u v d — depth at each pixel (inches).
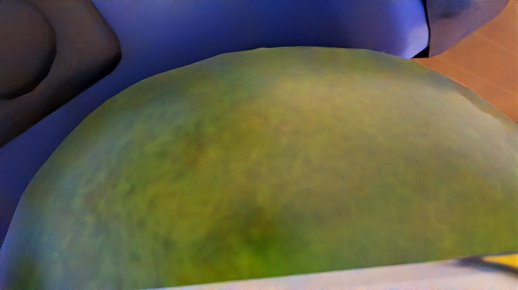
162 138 4.44
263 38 5.98
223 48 6.00
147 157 4.41
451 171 4.28
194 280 4.10
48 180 4.81
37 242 4.59
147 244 4.20
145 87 4.84
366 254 4.08
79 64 5.91
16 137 6.05
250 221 4.11
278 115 4.34
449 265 2.96
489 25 7.35
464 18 6.38
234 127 4.33
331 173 4.19
